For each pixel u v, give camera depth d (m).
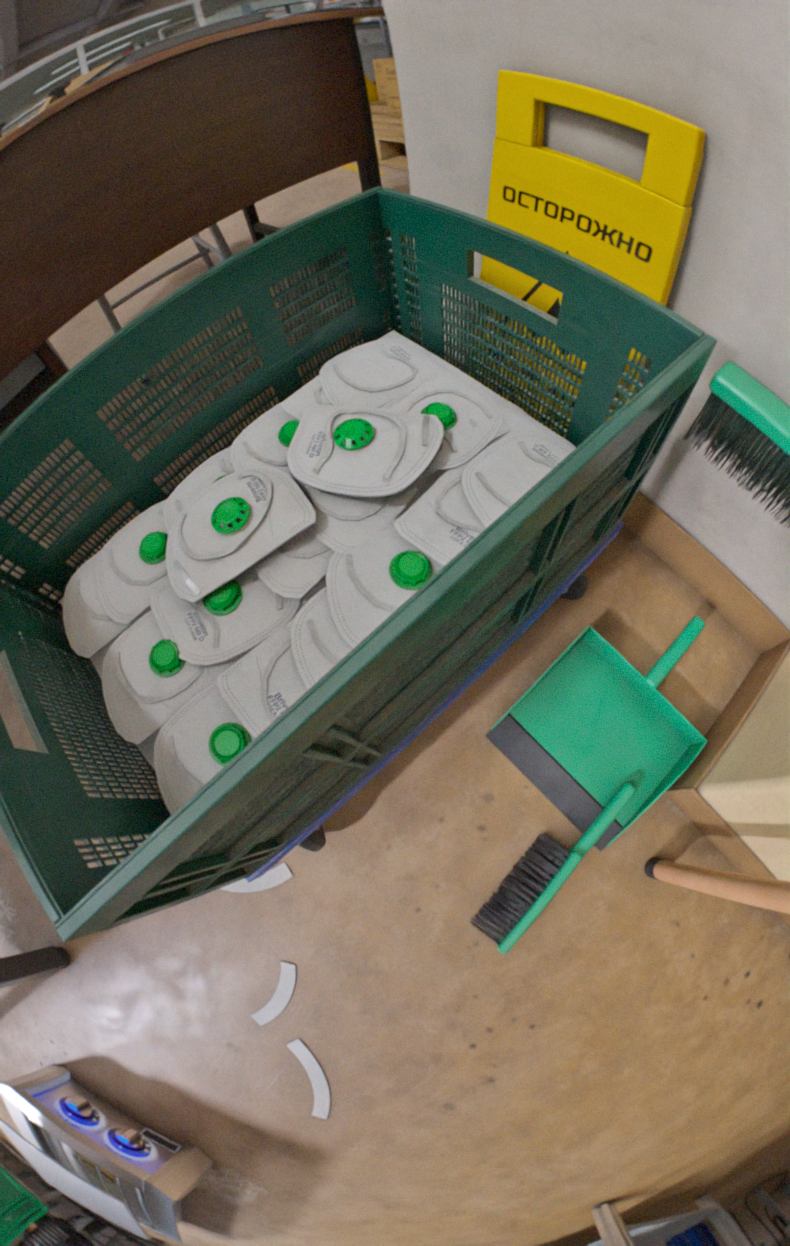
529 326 0.422
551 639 0.685
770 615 0.572
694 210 0.279
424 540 0.442
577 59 0.180
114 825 0.321
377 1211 0.383
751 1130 0.315
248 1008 0.553
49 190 0.271
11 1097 0.302
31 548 0.433
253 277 0.400
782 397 0.360
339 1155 0.450
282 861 0.622
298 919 0.594
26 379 0.503
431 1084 0.495
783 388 0.352
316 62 0.304
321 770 0.360
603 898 0.564
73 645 0.448
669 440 0.536
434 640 0.325
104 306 0.753
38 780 0.276
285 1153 0.453
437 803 0.629
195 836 0.230
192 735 0.408
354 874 0.608
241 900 0.607
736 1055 0.433
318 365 0.556
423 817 0.625
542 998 0.527
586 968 0.534
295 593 0.442
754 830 0.444
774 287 0.278
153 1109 0.481
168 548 0.450
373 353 0.542
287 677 0.417
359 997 0.551
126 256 0.420
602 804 0.601
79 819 0.287
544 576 0.422
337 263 0.451
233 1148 0.454
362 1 0.902
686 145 0.205
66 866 0.239
